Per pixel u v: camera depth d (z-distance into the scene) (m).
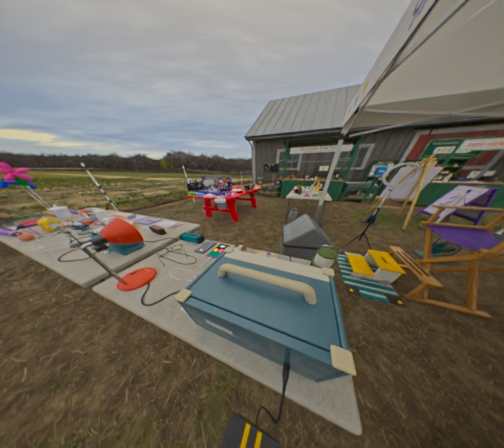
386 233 2.261
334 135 3.437
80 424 0.577
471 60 0.867
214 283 0.338
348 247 1.866
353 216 3.085
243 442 0.532
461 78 0.967
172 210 3.659
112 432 0.559
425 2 0.383
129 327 0.933
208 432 0.557
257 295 0.305
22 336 0.887
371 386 0.672
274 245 1.929
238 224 2.683
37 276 1.391
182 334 0.393
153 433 0.556
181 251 0.794
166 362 0.762
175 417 0.592
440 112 1.124
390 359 0.767
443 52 0.851
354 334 0.884
